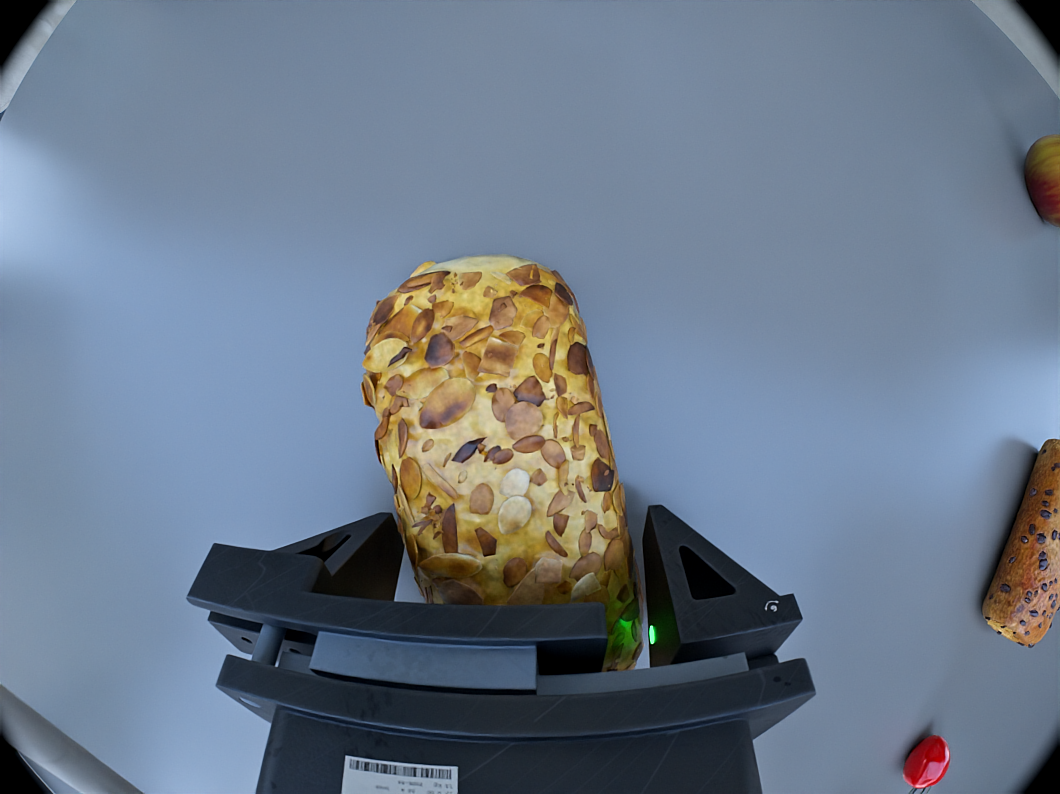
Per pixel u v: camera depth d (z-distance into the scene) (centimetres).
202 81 14.1
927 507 14.2
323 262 14.1
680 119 14.3
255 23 14.2
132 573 13.9
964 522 14.3
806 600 14.1
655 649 10.8
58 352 13.9
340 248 14.1
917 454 14.2
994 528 14.3
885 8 14.5
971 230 14.4
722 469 14.2
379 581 11.0
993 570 14.3
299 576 7.5
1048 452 12.7
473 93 14.2
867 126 14.4
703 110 14.3
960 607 14.2
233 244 14.1
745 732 5.1
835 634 14.1
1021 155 14.6
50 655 13.7
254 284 14.1
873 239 14.3
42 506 13.8
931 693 14.2
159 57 14.1
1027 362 14.4
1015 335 14.4
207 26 14.1
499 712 5.5
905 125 14.4
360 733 5.3
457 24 14.2
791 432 14.2
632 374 14.2
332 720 5.4
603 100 14.2
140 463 14.0
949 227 14.4
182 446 14.0
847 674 14.1
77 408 13.9
